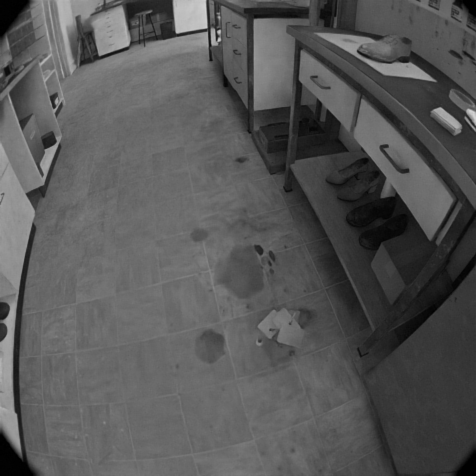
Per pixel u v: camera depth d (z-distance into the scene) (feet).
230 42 6.071
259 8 4.218
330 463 2.562
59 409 2.811
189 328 3.721
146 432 2.825
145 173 5.653
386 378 2.411
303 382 3.251
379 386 2.560
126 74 9.663
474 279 1.239
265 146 5.509
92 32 11.898
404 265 2.990
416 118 1.631
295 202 5.067
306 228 4.713
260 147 5.685
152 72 9.400
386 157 2.094
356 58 2.316
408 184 2.036
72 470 2.268
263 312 3.857
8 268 3.295
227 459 2.671
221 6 6.002
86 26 11.418
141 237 4.649
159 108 7.395
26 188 5.021
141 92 8.261
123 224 4.837
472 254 2.943
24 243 3.986
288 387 3.219
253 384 3.264
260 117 6.847
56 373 3.143
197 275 4.217
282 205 5.026
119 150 6.244
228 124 6.660
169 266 4.313
